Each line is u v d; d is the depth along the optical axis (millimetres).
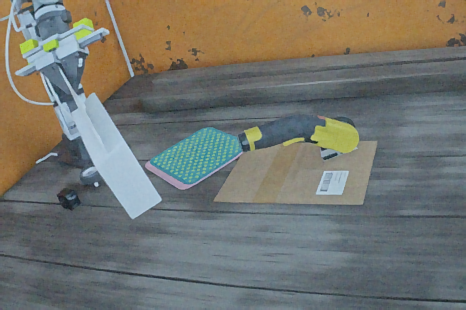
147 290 857
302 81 1310
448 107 1121
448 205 848
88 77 1629
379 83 1232
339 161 1044
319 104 1289
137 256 944
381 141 1073
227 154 1175
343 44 1507
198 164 1169
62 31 910
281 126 967
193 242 941
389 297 719
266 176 1064
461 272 715
